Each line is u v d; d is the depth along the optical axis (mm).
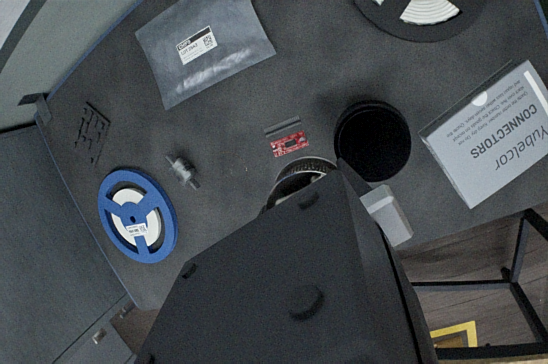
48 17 298
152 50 373
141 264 567
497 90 247
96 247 640
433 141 291
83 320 555
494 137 266
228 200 450
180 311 78
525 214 1003
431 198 361
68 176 539
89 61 423
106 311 618
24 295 459
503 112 253
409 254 1387
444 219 366
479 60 278
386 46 307
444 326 1482
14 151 504
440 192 354
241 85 376
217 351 53
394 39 300
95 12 354
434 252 1344
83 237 616
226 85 381
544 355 433
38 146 560
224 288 72
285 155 398
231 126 403
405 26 278
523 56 256
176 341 66
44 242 528
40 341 458
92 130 468
